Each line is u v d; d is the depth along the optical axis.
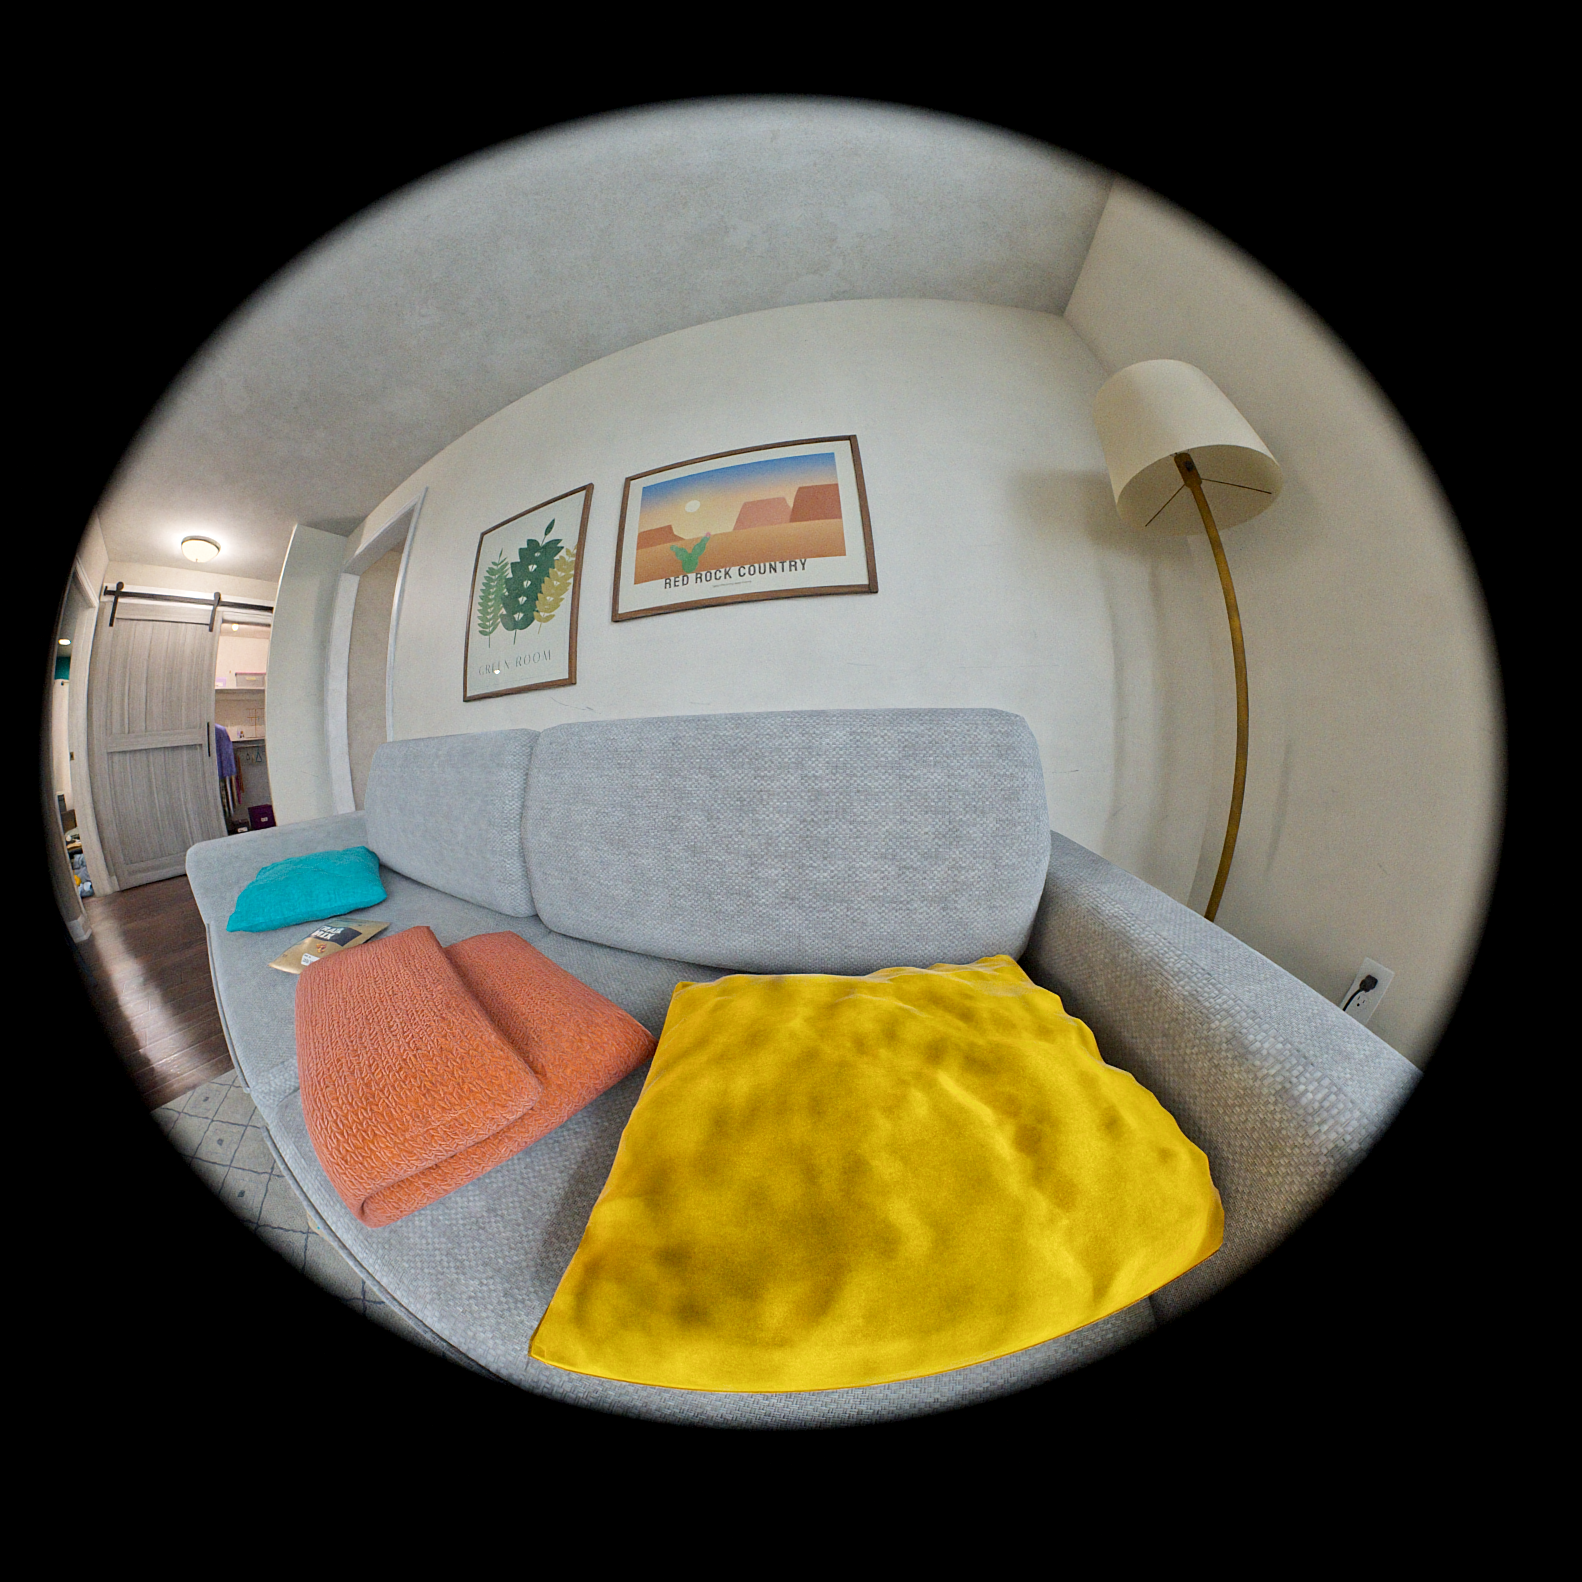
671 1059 0.221
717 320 0.636
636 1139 0.140
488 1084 0.155
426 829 0.587
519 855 0.551
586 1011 0.288
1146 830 0.592
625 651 0.803
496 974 0.318
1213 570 0.428
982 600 0.633
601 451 0.769
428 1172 0.078
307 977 0.157
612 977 0.446
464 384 0.630
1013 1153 0.095
